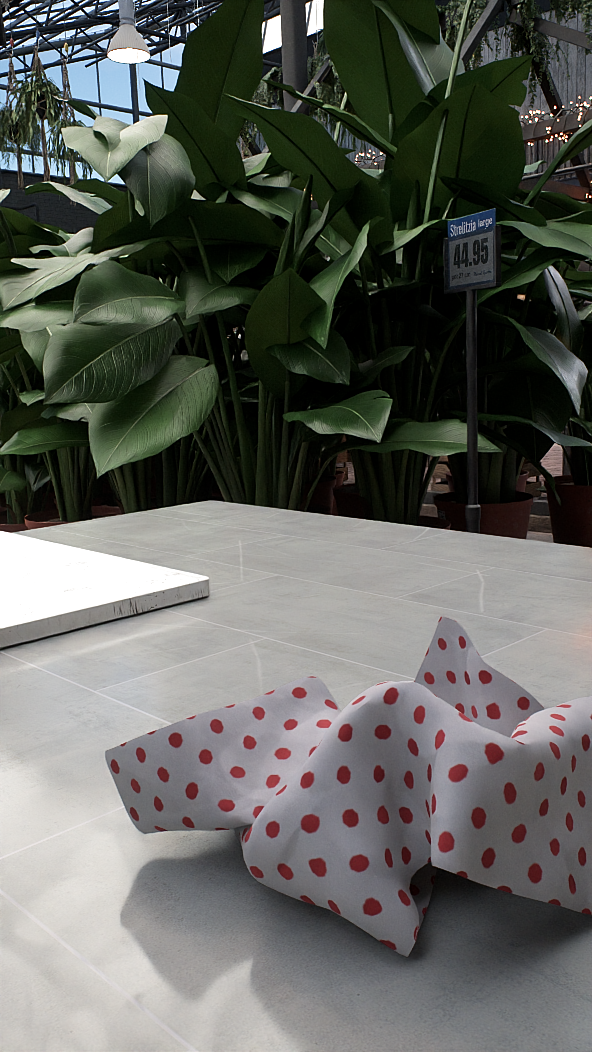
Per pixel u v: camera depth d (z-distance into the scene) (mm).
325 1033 238
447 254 1728
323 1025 241
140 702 481
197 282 1849
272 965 266
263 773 315
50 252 2836
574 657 526
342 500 2738
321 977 260
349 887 264
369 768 281
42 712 473
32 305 1734
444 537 894
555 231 1959
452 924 282
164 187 1752
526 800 261
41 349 2100
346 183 1858
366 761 281
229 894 303
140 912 295
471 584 704
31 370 2732
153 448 1582
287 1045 235
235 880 311
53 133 8405
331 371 1688
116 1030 242
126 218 2294
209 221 1892
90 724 454
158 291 1681
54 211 16501
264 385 1777
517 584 699
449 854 246
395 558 808
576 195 6258
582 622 594
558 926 279
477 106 1955
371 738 281
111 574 716
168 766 311
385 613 633
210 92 2445
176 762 310
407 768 284
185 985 259
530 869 261
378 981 258
